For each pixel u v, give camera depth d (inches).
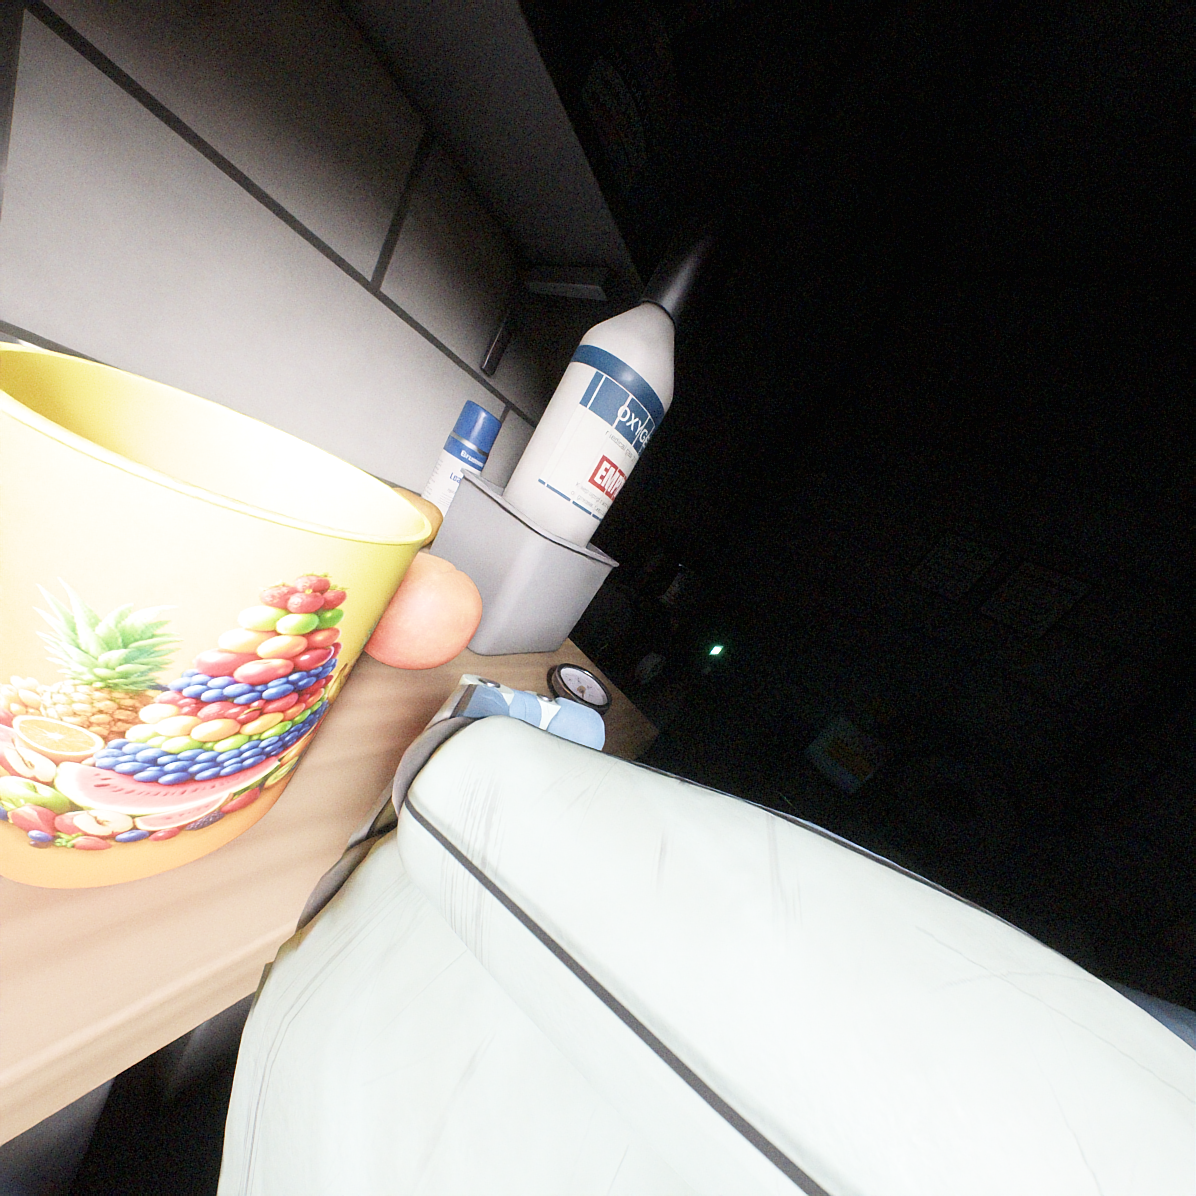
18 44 9.13
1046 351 46.92
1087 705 41.03
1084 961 35.09
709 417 39.99
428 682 8.98
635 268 14.72
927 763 40.26
